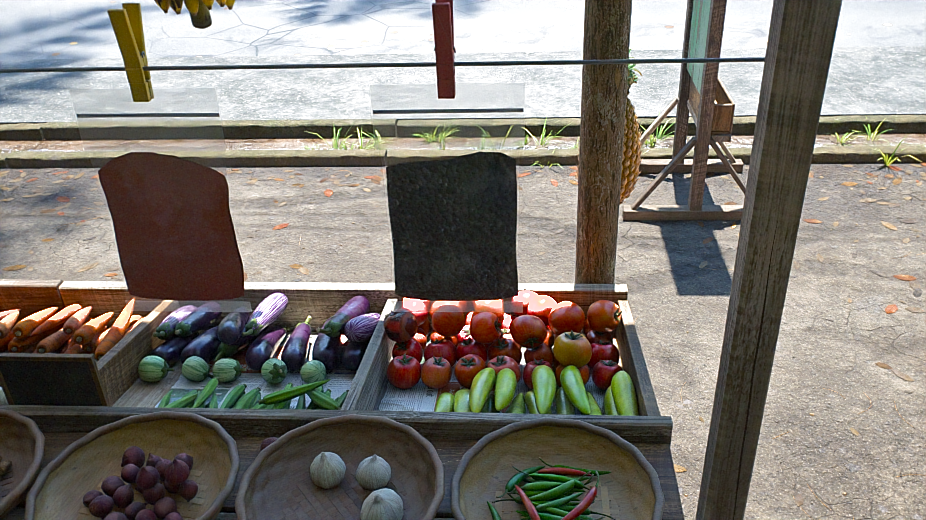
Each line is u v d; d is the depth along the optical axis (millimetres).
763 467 2290
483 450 1069
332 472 1049
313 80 5040
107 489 1048
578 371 1378
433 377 1440
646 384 1305
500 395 1311
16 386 1200
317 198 3817
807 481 2241
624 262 3240
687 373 2648
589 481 1052
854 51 5143
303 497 1053
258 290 1682
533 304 1560
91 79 5211
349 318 1562
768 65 540
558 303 1534
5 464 1105
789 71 525
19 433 1144
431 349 1506
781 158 555
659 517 950
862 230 3387
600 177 1541
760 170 562
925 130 4199
